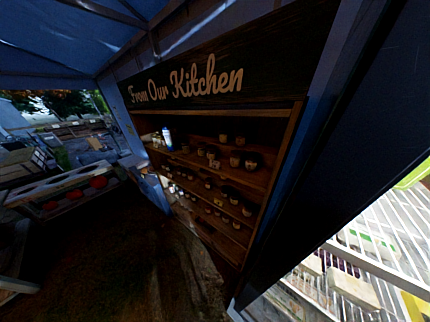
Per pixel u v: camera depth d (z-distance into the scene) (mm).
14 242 1592
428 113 66
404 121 72
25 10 899
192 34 707
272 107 383
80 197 2231
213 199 912
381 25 77
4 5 881
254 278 355
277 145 658
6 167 2396
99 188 2436
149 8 755
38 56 1631
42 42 1304
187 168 1230
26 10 898
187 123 1043
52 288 1295
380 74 70
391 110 73
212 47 359
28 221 1885
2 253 1476
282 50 271
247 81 345
